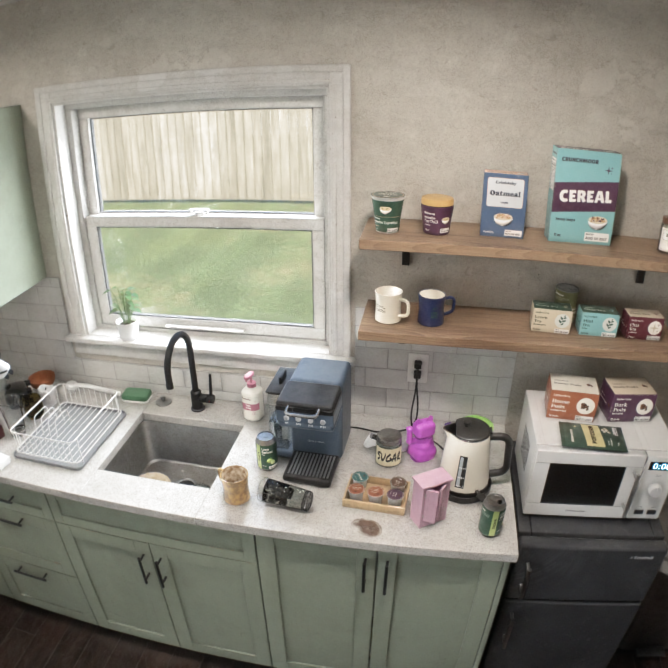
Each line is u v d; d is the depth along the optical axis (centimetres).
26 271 198.6
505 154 162.2
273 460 179.7
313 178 189.1
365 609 170.3
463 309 182.8
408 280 185.8
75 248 205.5
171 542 173.0
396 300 170.1
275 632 185.1
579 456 152.6
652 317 158.6
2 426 200.7
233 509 165.2
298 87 164.8
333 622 177.6
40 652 204.4
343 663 188.3
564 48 144.8
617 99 147.7
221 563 172.8
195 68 167.2
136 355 218.3
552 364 188.8
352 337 198.7
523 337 164.3
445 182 169.6
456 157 165.5
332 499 169.2
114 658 206.1
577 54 144.7
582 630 168.5
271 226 194.2
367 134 167.6
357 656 183.5
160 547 175.4
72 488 171.2
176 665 205.6
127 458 200.9
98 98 176.7
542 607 166.0
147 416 211.6
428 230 159.8
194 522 162.6
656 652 191.9
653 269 143.6
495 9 144.0
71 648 208.3
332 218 180.3
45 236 204.2
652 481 151.8
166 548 175.0
